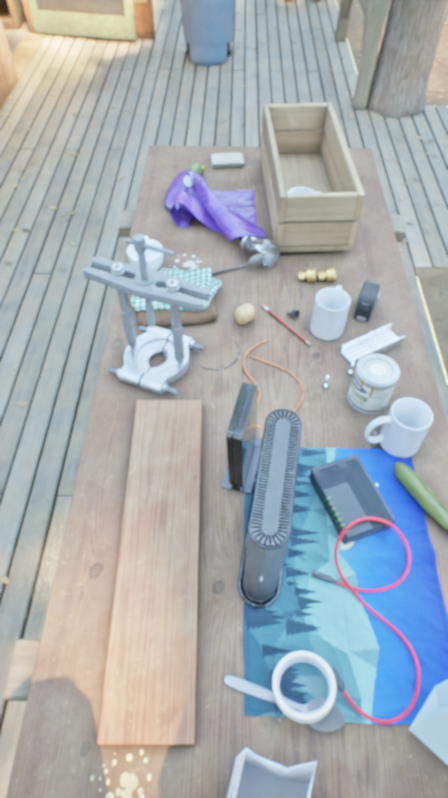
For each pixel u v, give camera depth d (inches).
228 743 30.19
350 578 35.80
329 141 62.00
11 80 148.81
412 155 128.18
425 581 35.69
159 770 29.43
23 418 81.19
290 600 34.94
